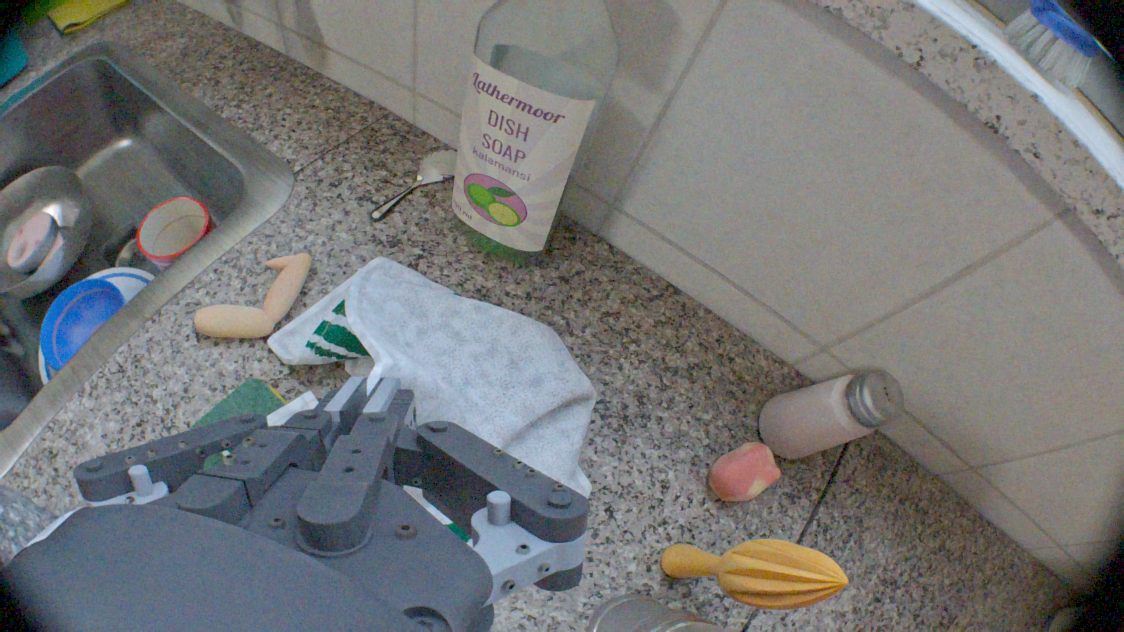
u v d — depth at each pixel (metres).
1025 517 0.323
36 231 0.407
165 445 0.106
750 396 0.368
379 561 0.078
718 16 0.207
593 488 0.316
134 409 0.274
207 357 0.302
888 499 0.349
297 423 0.130
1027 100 0.133
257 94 0.414
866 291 0.286
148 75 0.403
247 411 0.265
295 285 0.322
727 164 0.280
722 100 0.247
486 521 0.103
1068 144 0.131
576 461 0.306
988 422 0.288
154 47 0.427
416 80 0.377
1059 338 0.205
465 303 0.326
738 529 0.319
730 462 0.312
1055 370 0.220
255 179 0.369
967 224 0.207
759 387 0.373
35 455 0.237
